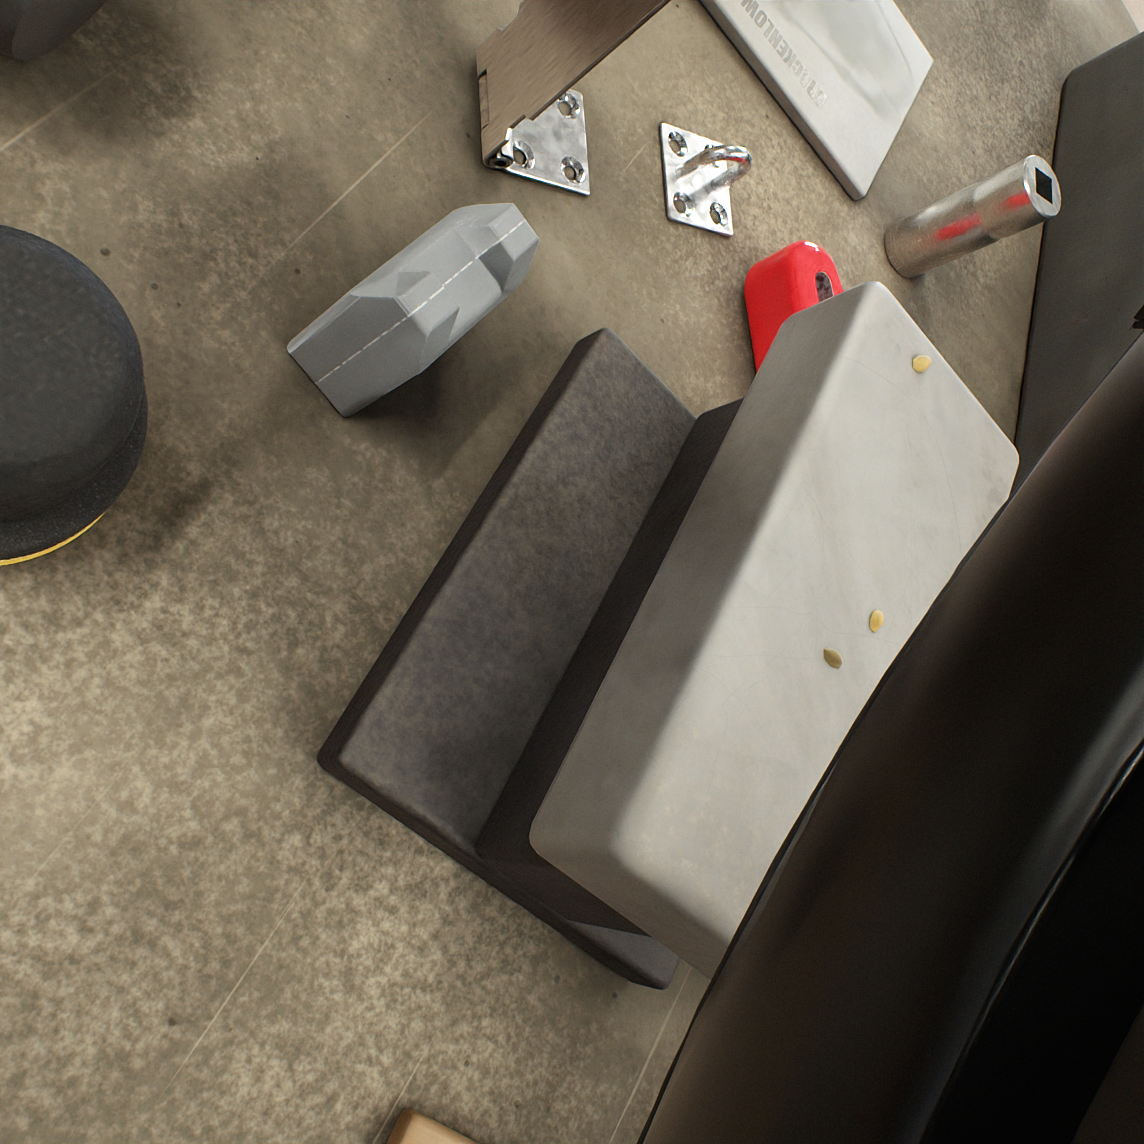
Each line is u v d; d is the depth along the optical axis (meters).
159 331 0.295
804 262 0.421
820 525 0.272
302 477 0.313
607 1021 0.345
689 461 0.363
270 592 0.302
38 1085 0.249
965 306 0.545
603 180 0.406
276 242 0.321
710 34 0.459
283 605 0.303
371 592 0.320
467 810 0.305
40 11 0.257
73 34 0.294
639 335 0.404
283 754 0.296
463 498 0.345
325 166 0.335
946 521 0.305
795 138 0.483
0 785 0.254
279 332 0.316
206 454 0.297
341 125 0.341
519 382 0.367
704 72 0.452
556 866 0.247
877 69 0.518
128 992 0.263
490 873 0.311
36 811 0.258
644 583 0.329
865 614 0.277
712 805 0.235
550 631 0.333
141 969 0.266
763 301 0.430
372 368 0.296
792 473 0.271
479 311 0.297
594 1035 0.341
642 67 0.430
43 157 0.284
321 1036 0.290
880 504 0.288
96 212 0.290
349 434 0.325
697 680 0.240
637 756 0.234
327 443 0.320
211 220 0.309
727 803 0.237
